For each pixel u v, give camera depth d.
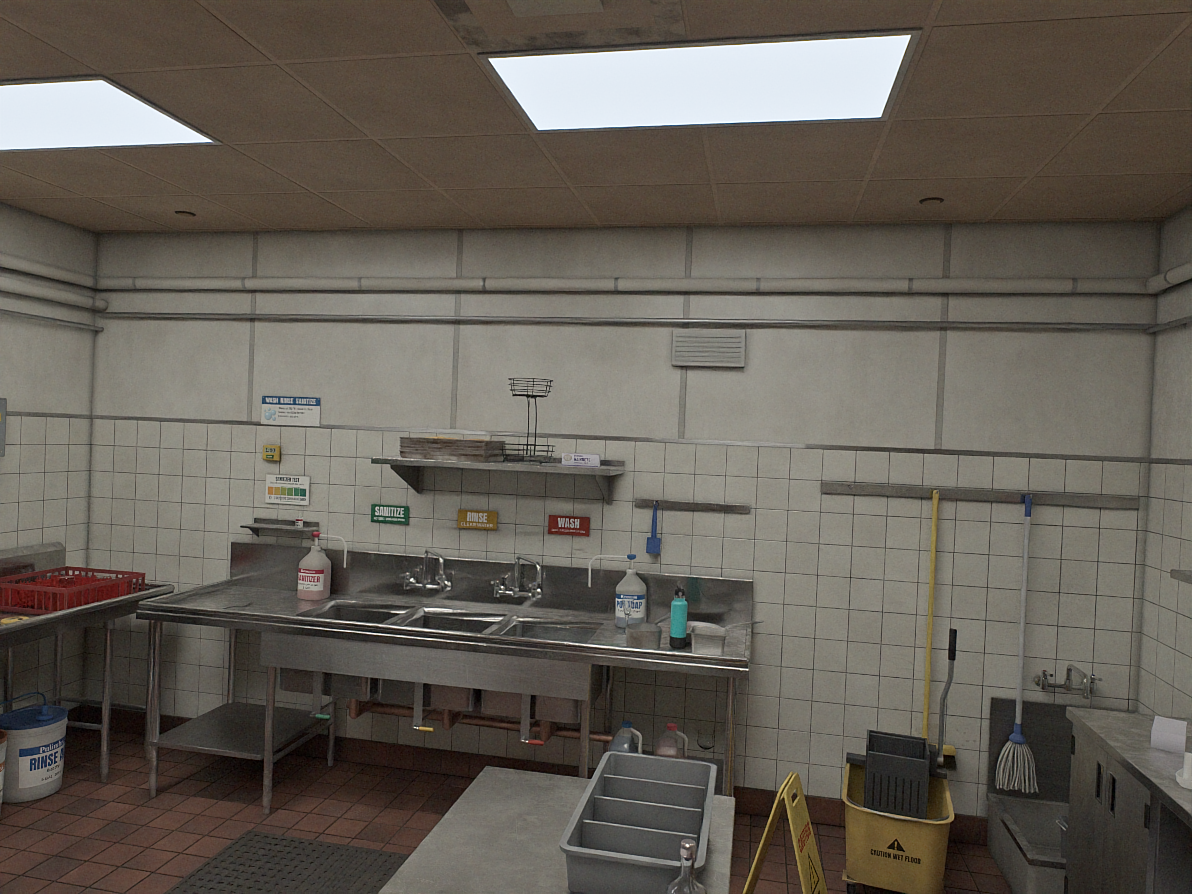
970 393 3.804
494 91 2.548
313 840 3.581
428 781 4.244
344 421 4.446
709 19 2.060
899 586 3.871
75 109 2.833
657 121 2.726
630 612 3.927
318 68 2.436
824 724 3.944
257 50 2.335
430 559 4.319
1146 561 3.639
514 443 4.252
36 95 2.722
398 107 2.706
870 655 3.899
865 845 3.217
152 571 4.694
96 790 3.993
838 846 3.733
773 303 3.983
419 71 2.428
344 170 3.395
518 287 4.162
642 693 4.122
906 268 3.858
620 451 4.139
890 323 3.812
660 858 1.753
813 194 3.457
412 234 4.361
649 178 3.335
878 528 3.889
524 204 3.787
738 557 4.022
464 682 3.553
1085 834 2.861
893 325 3.816
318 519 4.481
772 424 3.987
